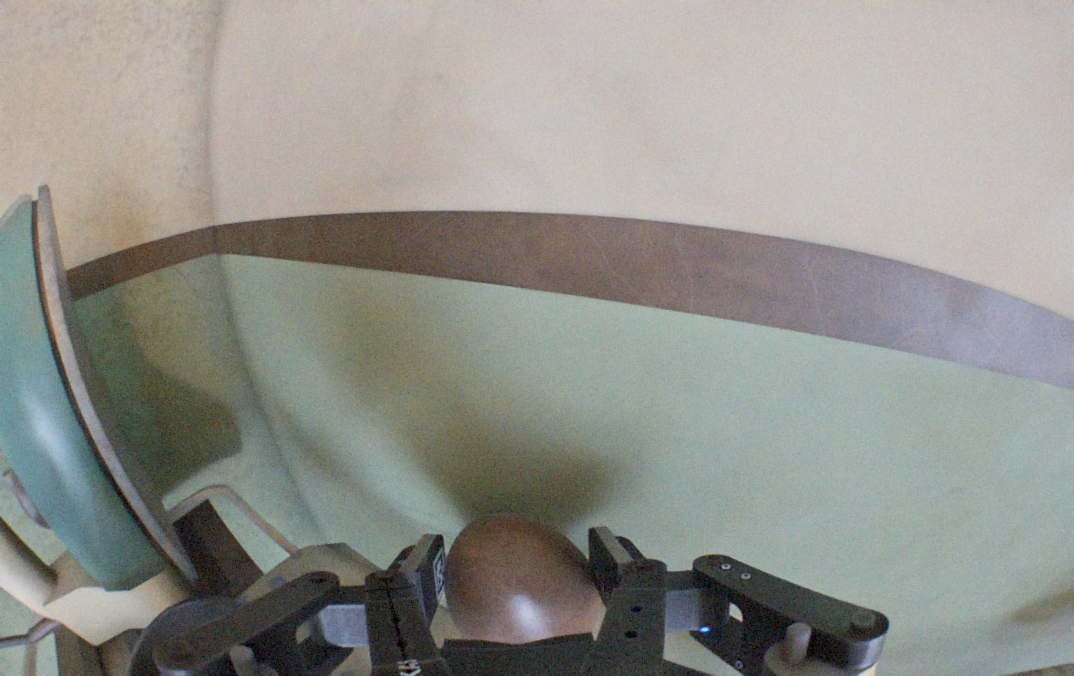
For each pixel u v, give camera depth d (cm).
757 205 8.1
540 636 8.7
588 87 8.8
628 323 10.6
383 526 24.5
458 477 17.0
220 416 25.1
